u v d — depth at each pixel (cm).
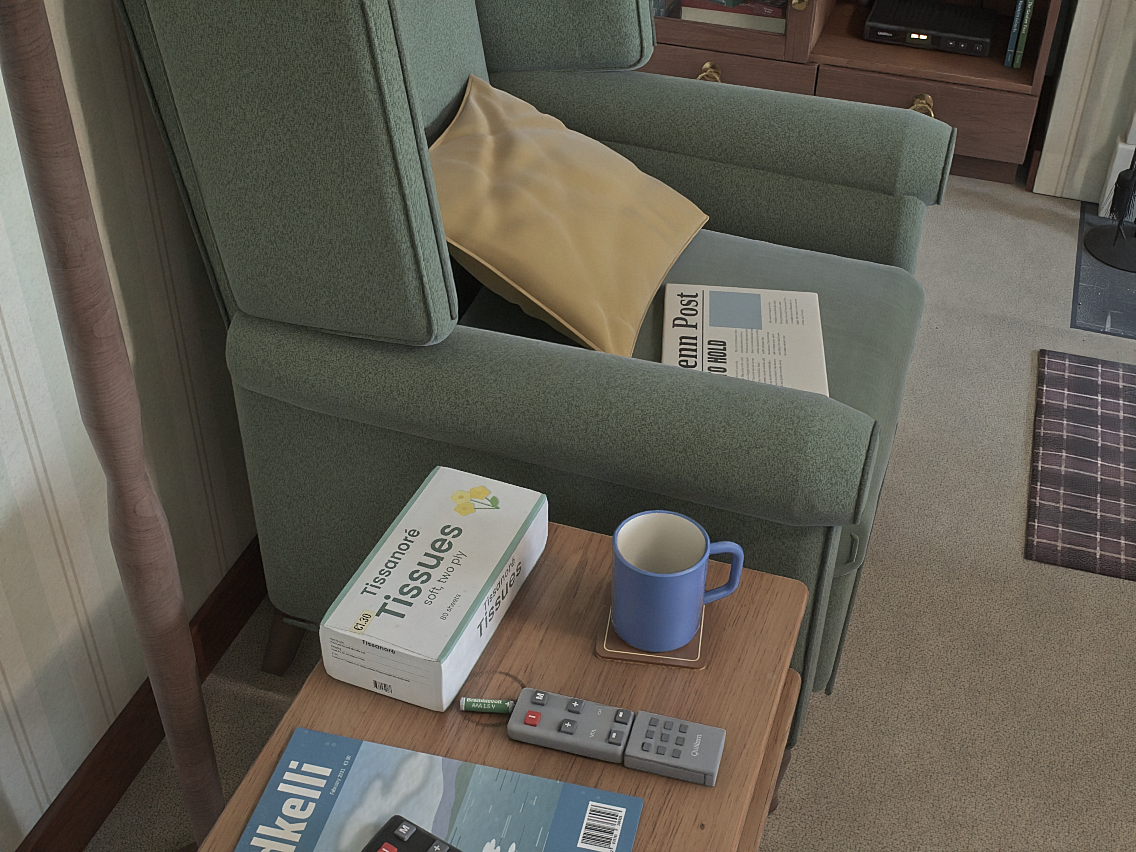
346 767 108.5
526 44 184.5
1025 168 298.5
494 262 155.8
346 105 119.5
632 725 110.9
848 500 125.9
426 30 166.8
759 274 176.7
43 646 146.8
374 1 113.9
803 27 281.9
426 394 134.7
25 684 145.0
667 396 129.2
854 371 161.0
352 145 121.8
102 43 135.0
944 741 175.0
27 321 133.0
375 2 114.0
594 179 165.7
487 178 161.1
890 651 187.1
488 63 187.7
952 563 200.8
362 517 149.9
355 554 154.0
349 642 112.4
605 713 111.3
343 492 148.6
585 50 183.6
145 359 154.3
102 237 141.8
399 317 131.1
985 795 168.5
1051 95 295.7
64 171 91.2
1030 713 178.8
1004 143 282.5
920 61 284.5
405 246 126.2
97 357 99.8
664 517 118.7
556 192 161.2
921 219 180.0
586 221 160.8
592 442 130.7
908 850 162.2
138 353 152.7
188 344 162.5
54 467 142.1
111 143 139.9
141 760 168.9
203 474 172.4
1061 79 274.0
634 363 133.1
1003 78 278.6
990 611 193.3
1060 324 250.6
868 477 125.3
